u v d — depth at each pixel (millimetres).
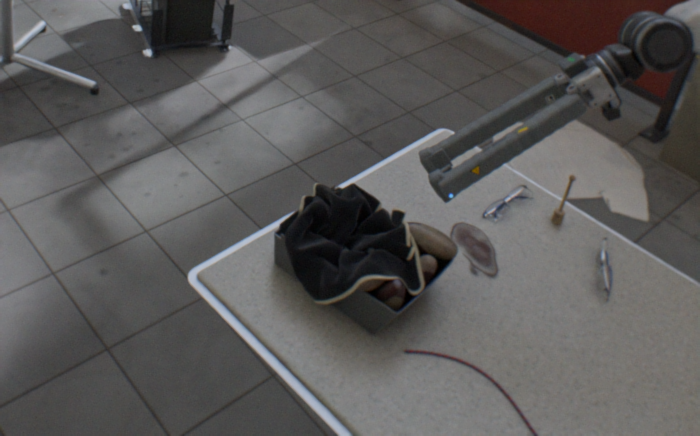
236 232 2419
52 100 2915
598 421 1134
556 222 1502
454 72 3432
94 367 1950
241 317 1227
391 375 1163
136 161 2662
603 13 3278
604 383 1193
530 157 2919
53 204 2436
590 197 2761
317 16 3754
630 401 1170
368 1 3962
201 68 3228
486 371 1188
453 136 1397
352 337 1216
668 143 2975
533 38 3549
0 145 2655
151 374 1950
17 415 1816
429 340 1227
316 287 1230
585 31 3358
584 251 1446
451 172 1306
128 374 1943
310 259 1250
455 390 1153
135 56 3252
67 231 2343
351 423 1087
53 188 2499
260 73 3245
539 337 1257
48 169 2576
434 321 1262
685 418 1155
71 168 2593
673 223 2694
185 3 3224
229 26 3313
